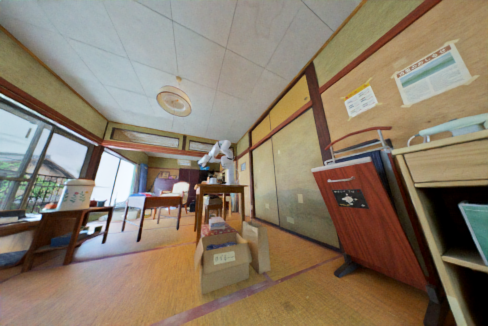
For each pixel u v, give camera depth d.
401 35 0.823
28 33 1.215
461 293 0.411
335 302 0.589
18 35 1.230
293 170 1.639
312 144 1.401
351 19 1.112
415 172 0.466
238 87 1.862
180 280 0.751
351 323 0.494
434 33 0.706
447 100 0.654
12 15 1.093
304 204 1.442
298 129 1.610
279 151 1.939
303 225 1.434
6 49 1.209
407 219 0.642
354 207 0.721
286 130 1.824
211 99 2.093
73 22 1.141
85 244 1.313
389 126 0.762
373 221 0.663
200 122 2.764
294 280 0.739
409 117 0.767
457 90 0.631
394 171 0.697
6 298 0.632
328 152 1.207
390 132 0.838
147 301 0.606
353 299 0.604
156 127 2.949
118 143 2.629
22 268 0.845
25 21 1.131
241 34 1.241
